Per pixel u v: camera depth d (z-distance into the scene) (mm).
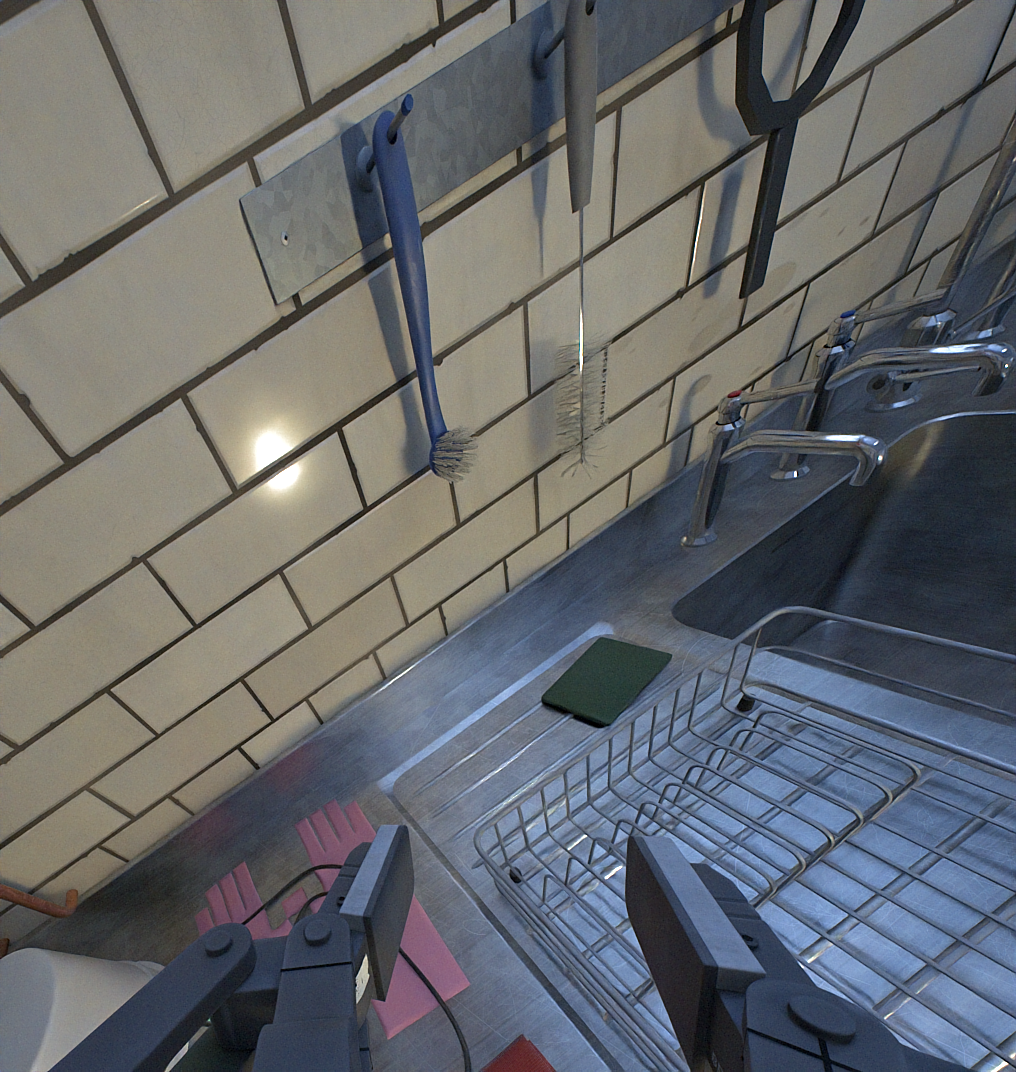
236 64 271
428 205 348
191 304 323
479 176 355
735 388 612
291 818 661
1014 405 587
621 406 544
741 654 523
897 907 340
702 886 70
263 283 334
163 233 297
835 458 663
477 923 455
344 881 95
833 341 559
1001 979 298
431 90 312
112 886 605
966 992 300
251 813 646
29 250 277
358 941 77
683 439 623
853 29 376
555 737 565
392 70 301
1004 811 349
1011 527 638
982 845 342
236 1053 75
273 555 457
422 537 524
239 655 506
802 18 392
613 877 435
